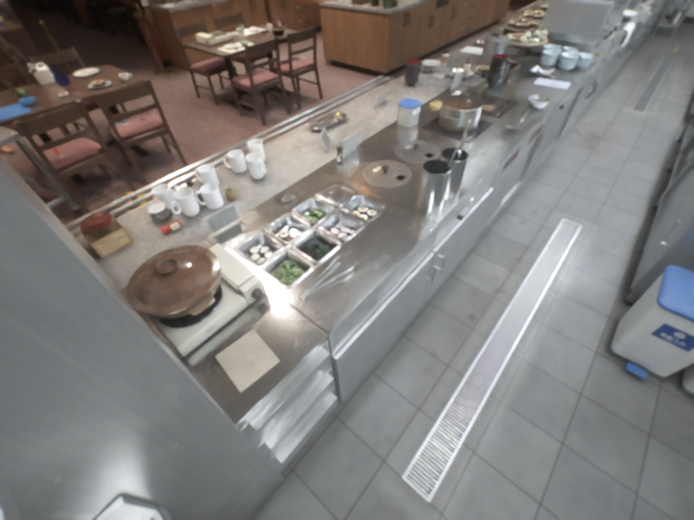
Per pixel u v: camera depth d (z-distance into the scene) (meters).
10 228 0.340
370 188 1.660
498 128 2.064
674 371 1.641
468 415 1.631
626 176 2.997
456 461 1.497
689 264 1.690
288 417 1.152
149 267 1.030
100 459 0.580
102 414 0.539
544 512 1.361
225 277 1.166
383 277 1.254
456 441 1.553
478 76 2.707
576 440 1.540
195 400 0.710
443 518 1.358
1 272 0.351
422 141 1.967
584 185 2.922
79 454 0.540
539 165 3.168
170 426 0.686
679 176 2.411
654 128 3.606
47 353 0.427
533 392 1.697
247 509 1.278
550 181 2.980
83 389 0.491
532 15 3.362
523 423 1.597
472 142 1.952
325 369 1.227
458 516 1.361
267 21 6.053
